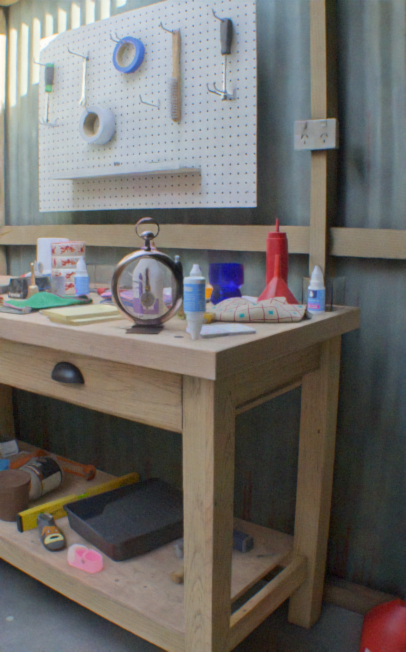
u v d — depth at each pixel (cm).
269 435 179.2
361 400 160.9
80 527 160.4
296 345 120.9
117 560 149.2
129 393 119.6
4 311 138.4
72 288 170.9
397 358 151.9
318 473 149.1
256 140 155.8
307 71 154.6
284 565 162.3
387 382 155.7
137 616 131.5
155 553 154.1
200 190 168.8
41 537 155.9
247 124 156.4
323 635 154.3
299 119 157.7
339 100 151.2
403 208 144.9
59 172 188.5
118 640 153.0
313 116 147.3
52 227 216.2
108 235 199.7
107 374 122.6
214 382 105.3
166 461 207.9
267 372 124.5
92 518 172.0
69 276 170.0
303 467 151.5
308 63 154.1
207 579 113.3
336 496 168.4
